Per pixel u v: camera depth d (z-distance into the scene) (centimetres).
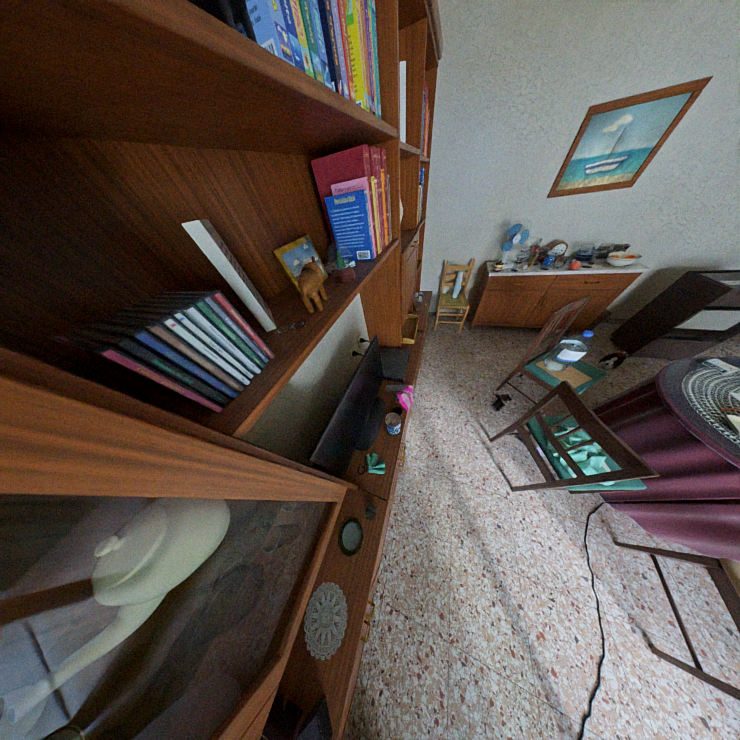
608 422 109.7
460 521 116.6
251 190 41.6
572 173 144.8
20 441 8.7
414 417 172.0
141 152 26.4
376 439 92.2
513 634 86.3
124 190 25.6
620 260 151.7
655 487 88.5
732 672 73.3
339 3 31.4
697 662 67.6
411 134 88.0
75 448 10.1
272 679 33.6
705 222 143.6
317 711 43.2
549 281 175.4
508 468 132.6
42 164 20.3
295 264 42.7
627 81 113.1
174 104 19.6
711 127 115.7
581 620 86.2
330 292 46.9
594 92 118.8
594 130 128.1
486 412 164.6
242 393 25.5
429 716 76.2
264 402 24.5
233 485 19.7
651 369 169.5
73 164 21.9
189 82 17.0
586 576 94.7
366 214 51.5
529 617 88.9
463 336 242.9
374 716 77.9
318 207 63.3
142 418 13.6
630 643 80.6
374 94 48.2
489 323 229.9
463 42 119.7
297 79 21.6
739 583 62.8
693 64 104.2
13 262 19.7
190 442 15.3
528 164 148.9
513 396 171.6
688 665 68.8
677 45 101.9
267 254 47.8
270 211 46.7
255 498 23.0
